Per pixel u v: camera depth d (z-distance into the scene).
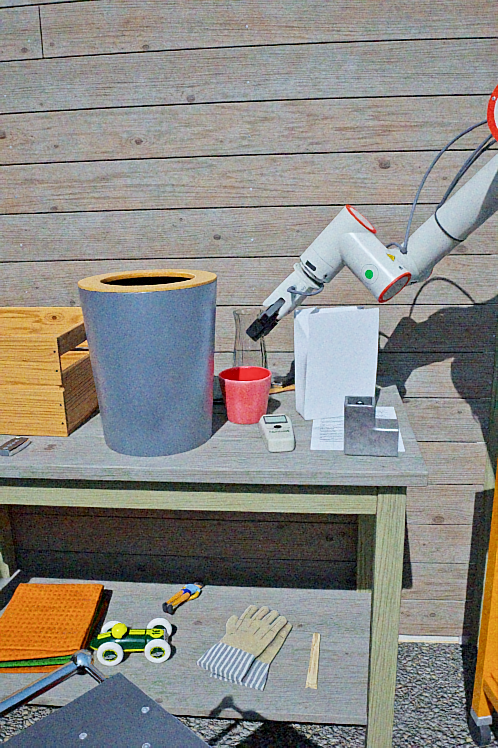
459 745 1.479
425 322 1.567
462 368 1.589
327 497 1.142
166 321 1.085
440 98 1.424
